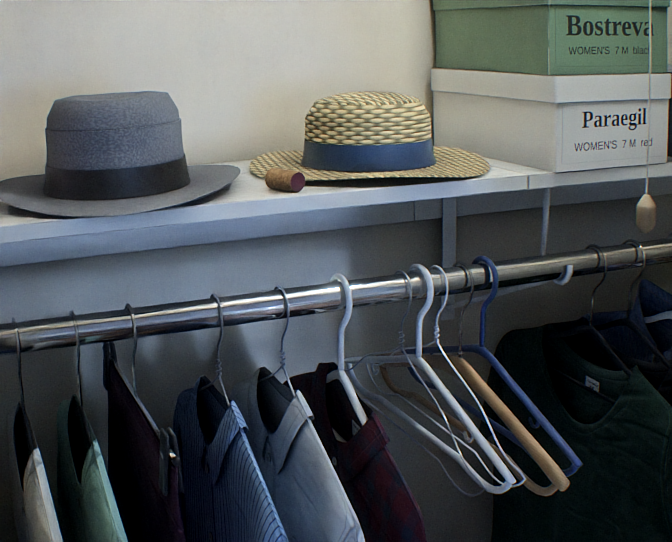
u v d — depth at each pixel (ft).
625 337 4.221
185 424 3.853
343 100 3.653
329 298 3.386
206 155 4.224
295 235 4.424
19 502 3.739
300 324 4.534
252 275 4.412
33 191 3.517
